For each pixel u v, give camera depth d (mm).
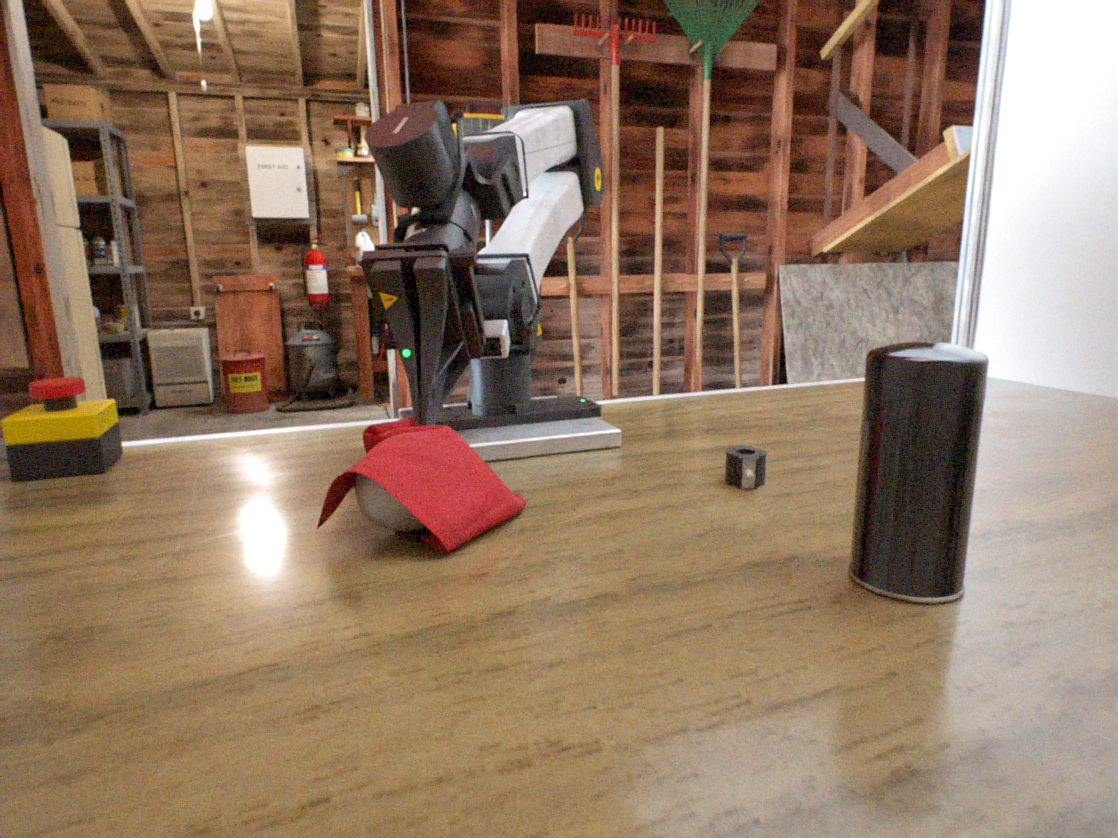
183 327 4977
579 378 2812
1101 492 515
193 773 245
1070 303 888
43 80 4376
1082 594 362
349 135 4873
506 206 598
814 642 321
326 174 5067
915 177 2638
